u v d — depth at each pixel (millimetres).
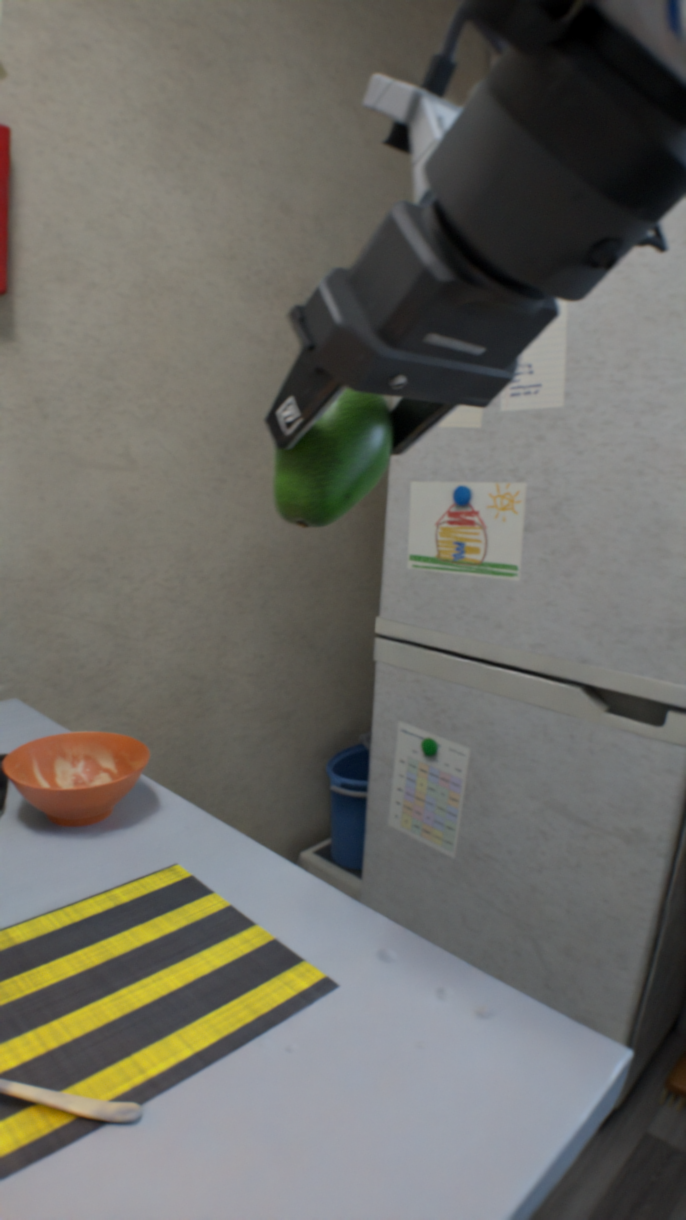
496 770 1133
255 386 1294
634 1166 1028
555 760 1058
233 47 1113
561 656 1032
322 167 1305
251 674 1422
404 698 1249
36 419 1018
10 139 870
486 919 1182
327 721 1621
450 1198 298
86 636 1143
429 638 1194
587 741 1019
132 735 1243
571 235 246
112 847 592
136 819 642
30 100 908
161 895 527
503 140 234
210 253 1171
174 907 513
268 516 1376
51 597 1087
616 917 1017
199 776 1373
